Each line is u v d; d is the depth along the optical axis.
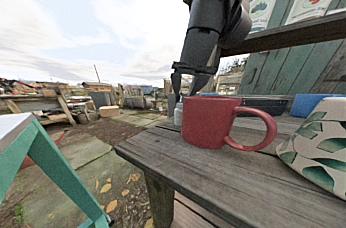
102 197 0.572
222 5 0.107
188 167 0.095
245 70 0.823
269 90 0.823
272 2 0.246
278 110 0.284
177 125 0.213
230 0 0.102
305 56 0.675
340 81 0.666
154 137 0.157
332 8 0.564
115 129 1.600
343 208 0.062
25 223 0.458
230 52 0.360
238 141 0.145
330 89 0.699
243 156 0.112
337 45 0.611
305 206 0.063
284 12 0.630
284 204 0.064
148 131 0.181
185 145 0.134
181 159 0.106
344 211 0.060
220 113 0.101
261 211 0.060
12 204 0.534
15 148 0.106
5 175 0.080
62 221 0.466
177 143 0.139
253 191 0.072
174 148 0.127
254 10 0.258
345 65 0.632
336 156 0.065
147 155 0.113
